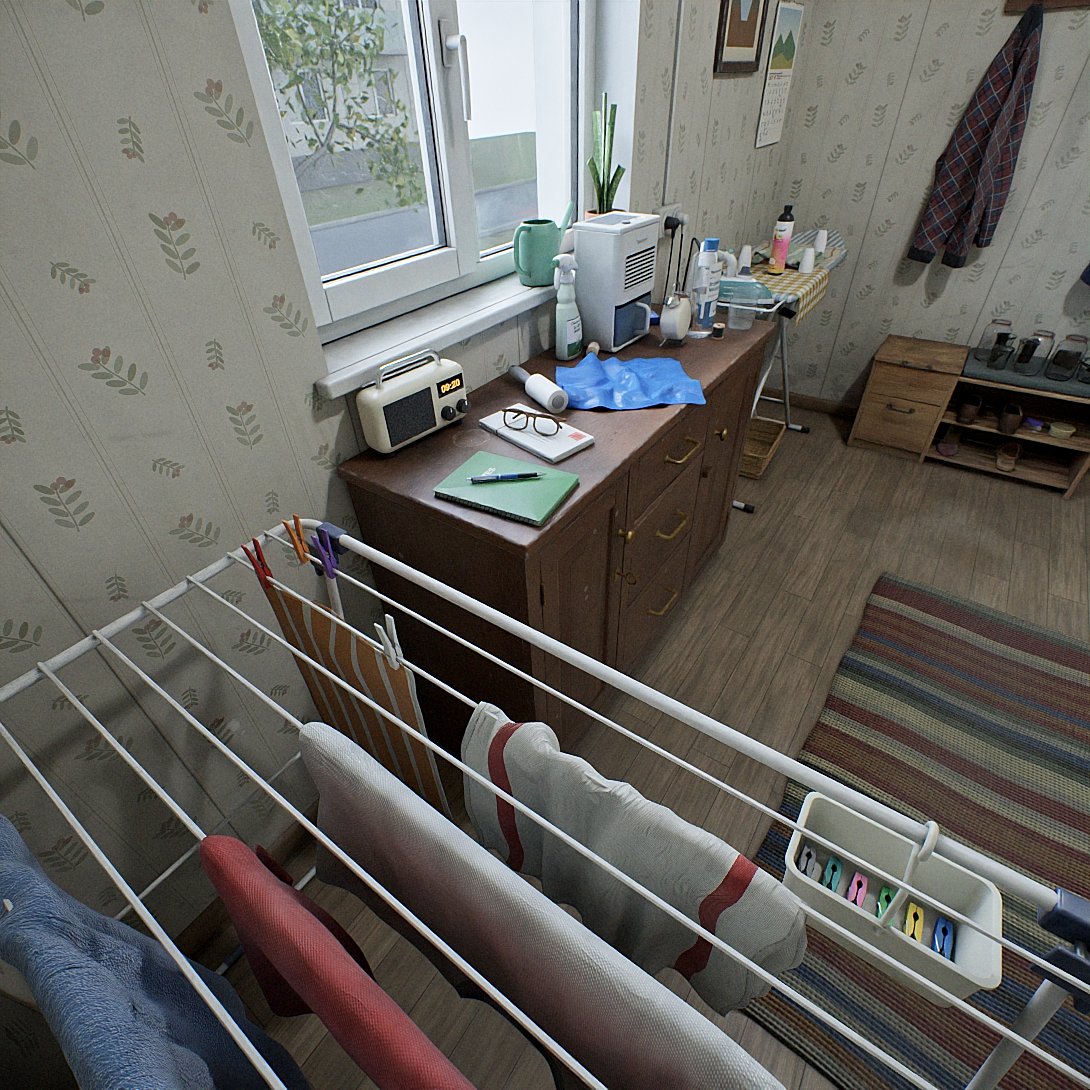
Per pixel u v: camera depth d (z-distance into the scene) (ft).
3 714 2.596
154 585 2.959
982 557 6.932
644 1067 1.503
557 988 1.528
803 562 6.970
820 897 1.807
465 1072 3.468
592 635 4.281
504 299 4.440
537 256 4.518
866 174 8.026
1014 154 6.950
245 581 3.392
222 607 3.325
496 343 4.528
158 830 3.477
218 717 3.559
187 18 2.304
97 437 2.534
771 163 8.078
